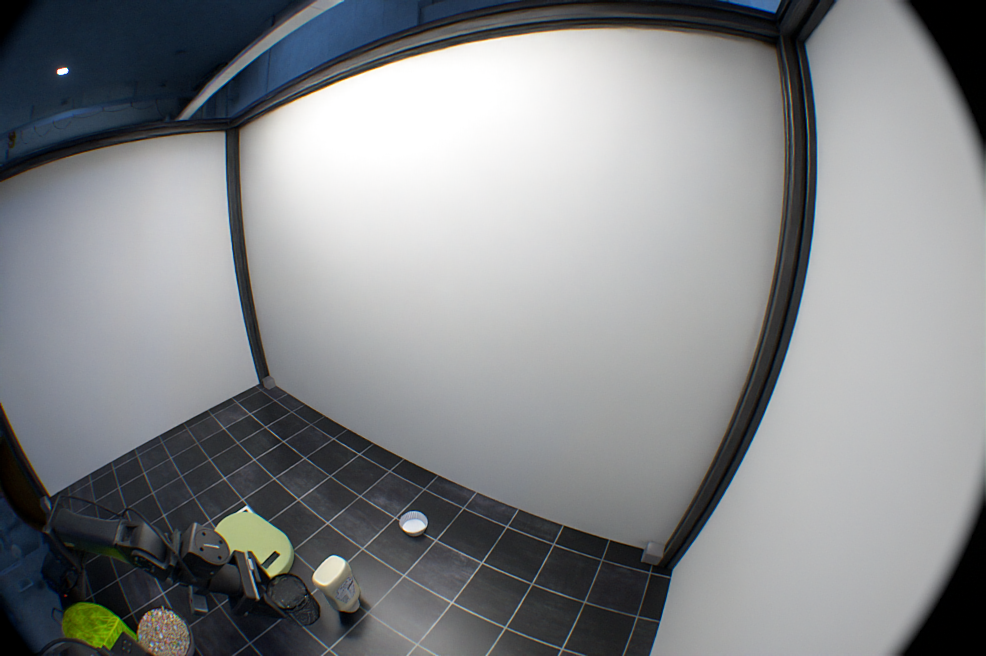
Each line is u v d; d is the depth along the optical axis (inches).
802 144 10.44
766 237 14.18
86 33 98.12
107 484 23.58
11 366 13.59
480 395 28.06
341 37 241.73
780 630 4.80
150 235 30.39
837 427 7.21
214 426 38.37
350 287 32.20
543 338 23.60
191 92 385.42
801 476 8.82
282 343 43.41
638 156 16.76
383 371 33.45
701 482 20.12
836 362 8.32
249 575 15.33
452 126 21.87
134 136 23.51
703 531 18.78
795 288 12.83
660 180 16.58
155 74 296.64
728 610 9.26
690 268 17.22
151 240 30.67
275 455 35.22
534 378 24.95
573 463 25.45
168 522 22.73
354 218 29.22
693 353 18.47
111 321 27.36
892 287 4.83
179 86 378.94
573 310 21.87
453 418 30.51
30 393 16.27
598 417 23.19
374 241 28.80
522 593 21.76
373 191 27.19
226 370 43.87
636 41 14.05
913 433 2.92
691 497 20.81
